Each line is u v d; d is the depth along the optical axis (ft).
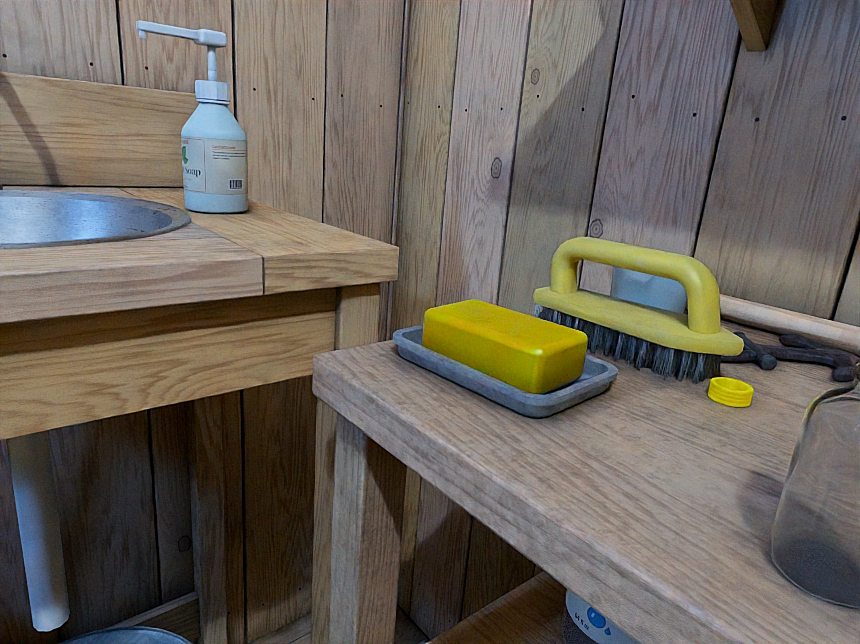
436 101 3.032
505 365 1.181
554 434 1.055
